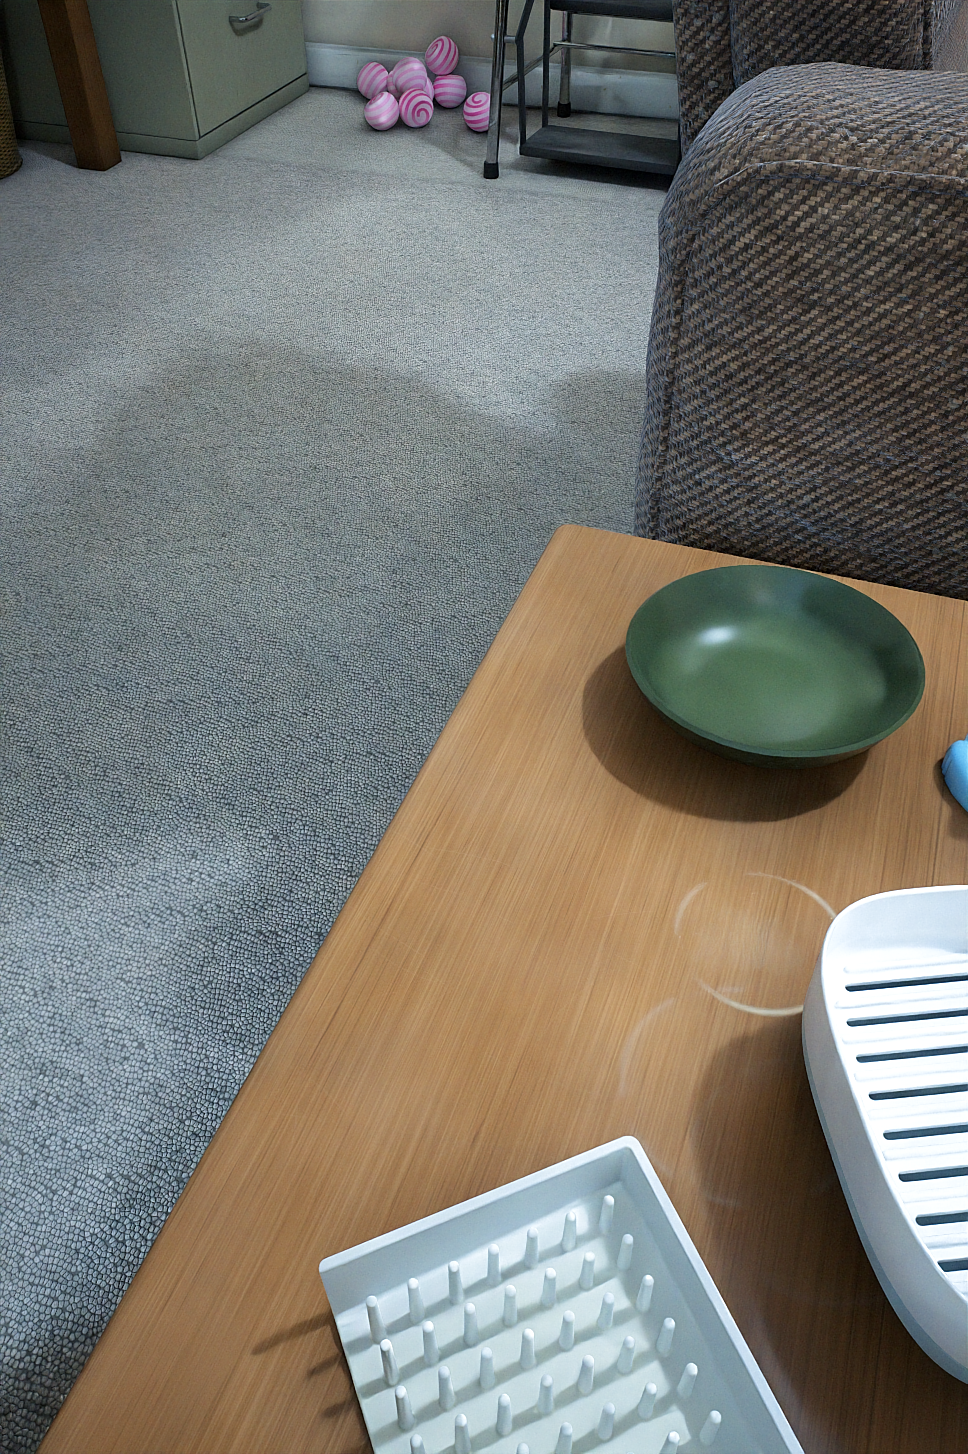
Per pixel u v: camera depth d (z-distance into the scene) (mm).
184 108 2137
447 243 1890
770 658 460
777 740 426
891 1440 269
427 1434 268
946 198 451
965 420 490
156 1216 745
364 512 1327
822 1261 299
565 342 1629
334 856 960
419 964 366
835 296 478
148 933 906
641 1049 343
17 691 1113
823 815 409
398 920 378
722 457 548
